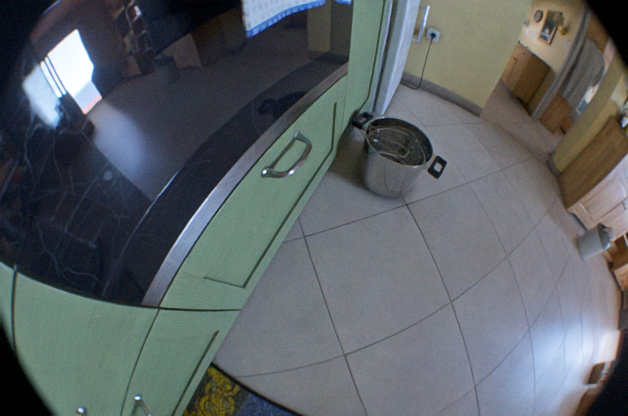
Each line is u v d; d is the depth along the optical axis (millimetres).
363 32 383
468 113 1063
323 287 560
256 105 207
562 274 471
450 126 953
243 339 475
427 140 599
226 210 245
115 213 97
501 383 308
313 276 576
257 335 485
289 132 311
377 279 569
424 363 425
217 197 216
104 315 87
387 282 563
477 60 744
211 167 188
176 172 148
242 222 310
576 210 584
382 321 506
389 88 745
